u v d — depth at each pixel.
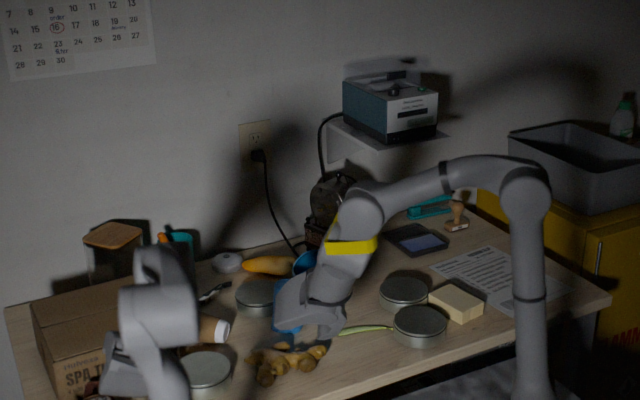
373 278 1.769
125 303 0.729
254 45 1.756
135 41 1.624
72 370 1.336
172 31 1.656
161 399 0.791
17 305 1.705
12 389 1.770
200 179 1.809
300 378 1.429
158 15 1.630
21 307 1.674
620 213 1.934
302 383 1.415
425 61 1.995
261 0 1.726
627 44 2.322
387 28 1.906
